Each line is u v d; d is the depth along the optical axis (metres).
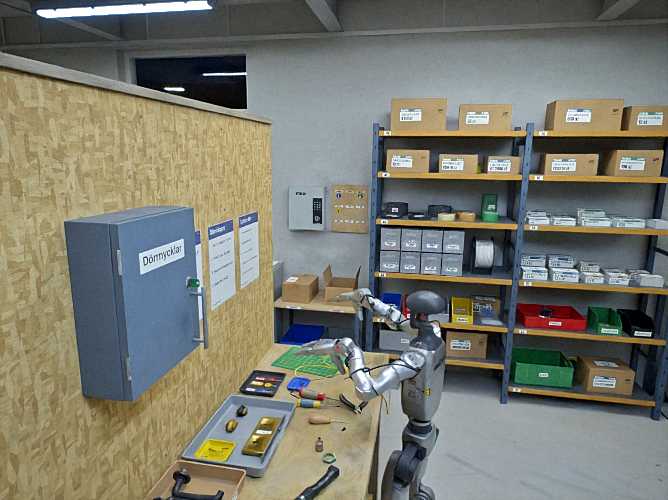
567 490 2.495
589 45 3.193
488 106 3.048
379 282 3.836
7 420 0.786
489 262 3.242
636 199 3.326
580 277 3.263
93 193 0.964
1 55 0.728
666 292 2.998
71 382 0.929
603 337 3.134
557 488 2.509
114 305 0.901
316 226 3.749
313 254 3.903
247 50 3.671
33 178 0.813
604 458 2.765
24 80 0.785
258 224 1.960
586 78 3.236
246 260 1.840
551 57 3.254
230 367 1.737
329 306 3.493
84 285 0.906
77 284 0.908
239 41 3.670
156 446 1.255
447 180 3.563
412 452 1.695
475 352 3.415
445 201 3.597
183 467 1.321
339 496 1.251
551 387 3.334
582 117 2.934
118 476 1.096
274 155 3.799
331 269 3.897
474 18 3.302
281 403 1.657
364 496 1.253
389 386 1.519
